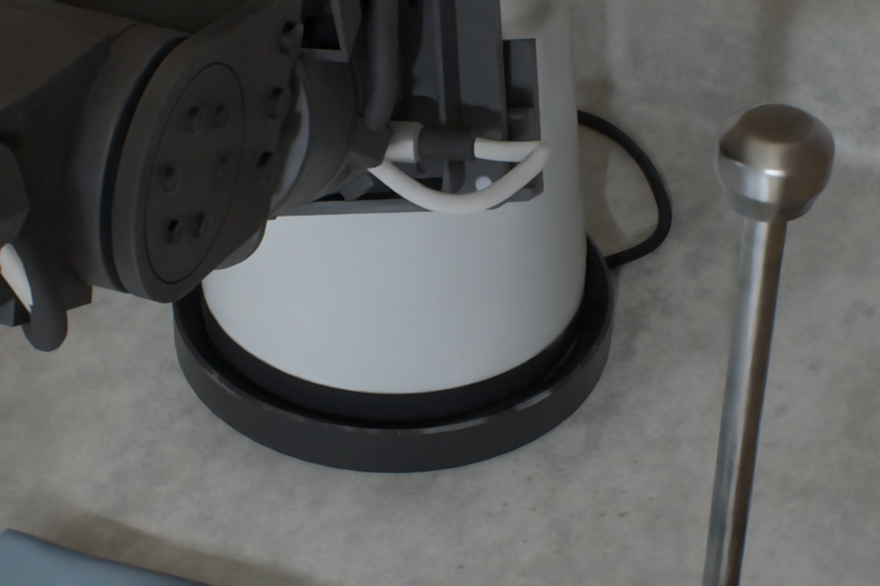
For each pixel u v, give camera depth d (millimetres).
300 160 607
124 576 926
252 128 563
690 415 1024
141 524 970
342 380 981
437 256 949
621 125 1180
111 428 1011
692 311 1075
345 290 957
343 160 646
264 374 998
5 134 496
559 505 982
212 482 988
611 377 1041
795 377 1043
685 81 1177
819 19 1128
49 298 496
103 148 514
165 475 991
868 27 1120
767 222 690
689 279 1092
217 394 1007
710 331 1065
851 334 1066
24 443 1004
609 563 958
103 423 1014
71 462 996
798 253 1108
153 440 1006
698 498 986
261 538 965
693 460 1003
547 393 999
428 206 650
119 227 516
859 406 1030
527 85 717
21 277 486
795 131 680
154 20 573
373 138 649
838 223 1125
